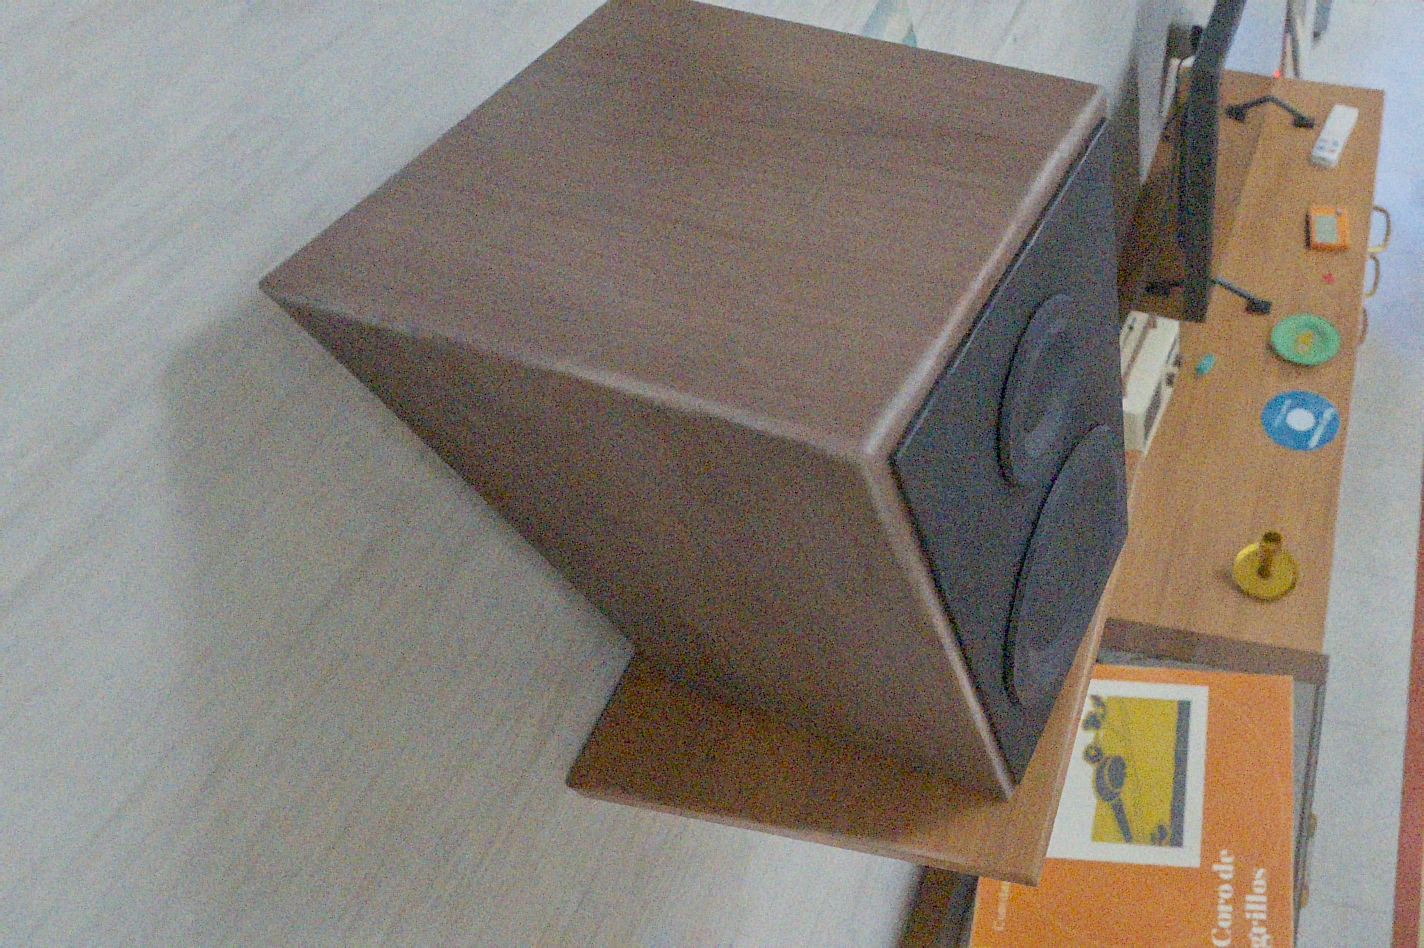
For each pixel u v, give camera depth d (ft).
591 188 0.974
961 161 1.003
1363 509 6.854
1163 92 6.091
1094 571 1.600
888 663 1.199
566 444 0.968
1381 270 8.153
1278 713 3.572
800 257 0.923
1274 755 3.487
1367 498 6.904
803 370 0.847
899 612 1.049
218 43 0.941
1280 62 6.833
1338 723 6.002
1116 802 3.389
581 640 1.571
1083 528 1.491
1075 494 1.394
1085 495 1.448
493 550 1.359
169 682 0.987
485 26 1.212
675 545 1.103
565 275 0.907
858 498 0.858
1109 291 1.273
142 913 1.005
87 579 0.909
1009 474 1.078
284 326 1.034
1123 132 5.100
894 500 0.868
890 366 0.851
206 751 1.033
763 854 2.344
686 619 1.324
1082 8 3.908
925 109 1.050
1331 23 10.154
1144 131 5.679
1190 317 5.023
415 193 0.966
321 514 1.106
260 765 1.090
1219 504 4.634
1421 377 7.520
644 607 1.342
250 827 1.092
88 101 0.857
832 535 0.941
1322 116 6.272
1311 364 5.117
